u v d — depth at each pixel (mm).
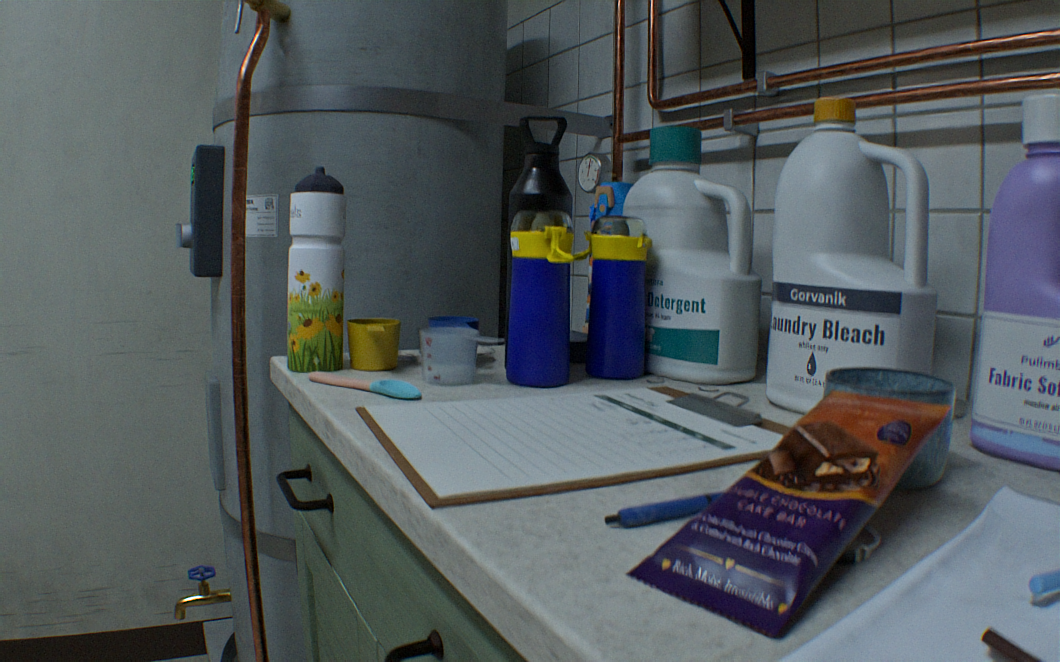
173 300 1438
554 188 742
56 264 1298
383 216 1017
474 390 663
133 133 1354
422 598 424
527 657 263
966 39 617
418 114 1025
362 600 556
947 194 656
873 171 565
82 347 1342
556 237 662
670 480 412
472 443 468
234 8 1033
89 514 1371
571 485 392
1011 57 575
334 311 720
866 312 523
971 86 574
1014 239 421
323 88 976
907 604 238
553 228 660
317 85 975
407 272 1043
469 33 1074
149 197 1388
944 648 208
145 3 1327
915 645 212
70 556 1350
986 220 617
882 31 708
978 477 398
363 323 784
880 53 714
